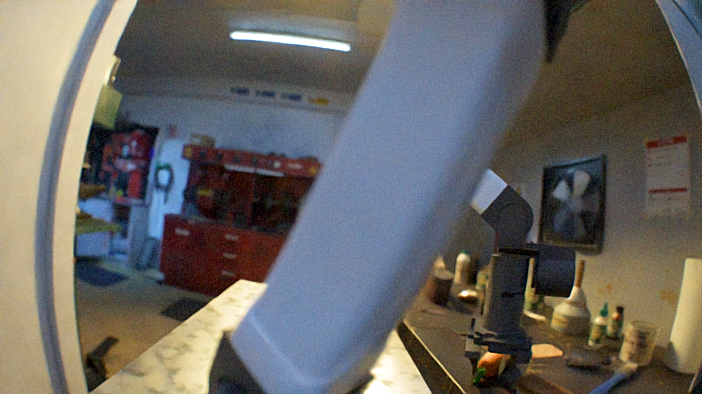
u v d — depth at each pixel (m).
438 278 0.831
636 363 0.320
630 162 0.571
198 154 3.095
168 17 2.113
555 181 0.907
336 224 0.105
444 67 0.088
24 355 0.392
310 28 2.352
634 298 0.490
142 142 3.146
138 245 3.115
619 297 0.543
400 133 0.095
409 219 0.090
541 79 0.630
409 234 0.090
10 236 0.412
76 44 0.558
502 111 0.089
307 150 3.678
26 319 0.438
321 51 2.753
